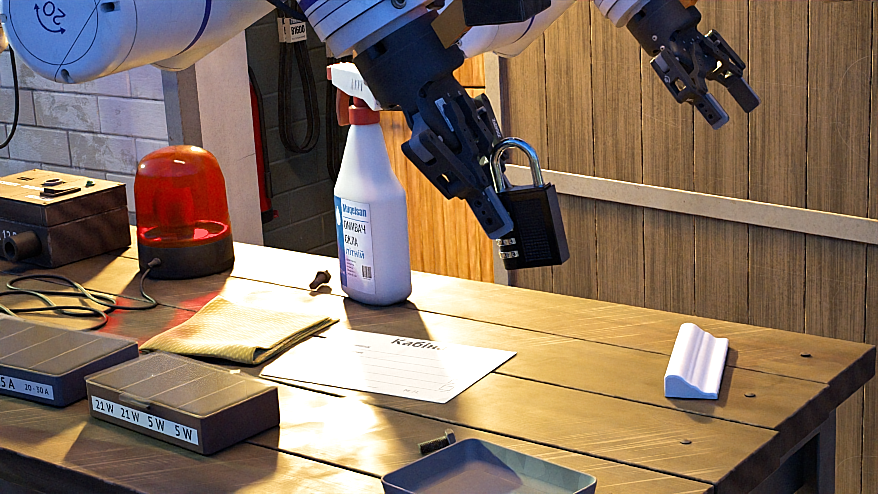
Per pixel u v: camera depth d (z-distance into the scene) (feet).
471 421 4.334
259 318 5.320
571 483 3.775
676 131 8.537
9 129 13.213
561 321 5.187
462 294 5.557
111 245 6.421
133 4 3.261
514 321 5.215
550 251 3.684
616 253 9.069
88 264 6.247
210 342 5.088
